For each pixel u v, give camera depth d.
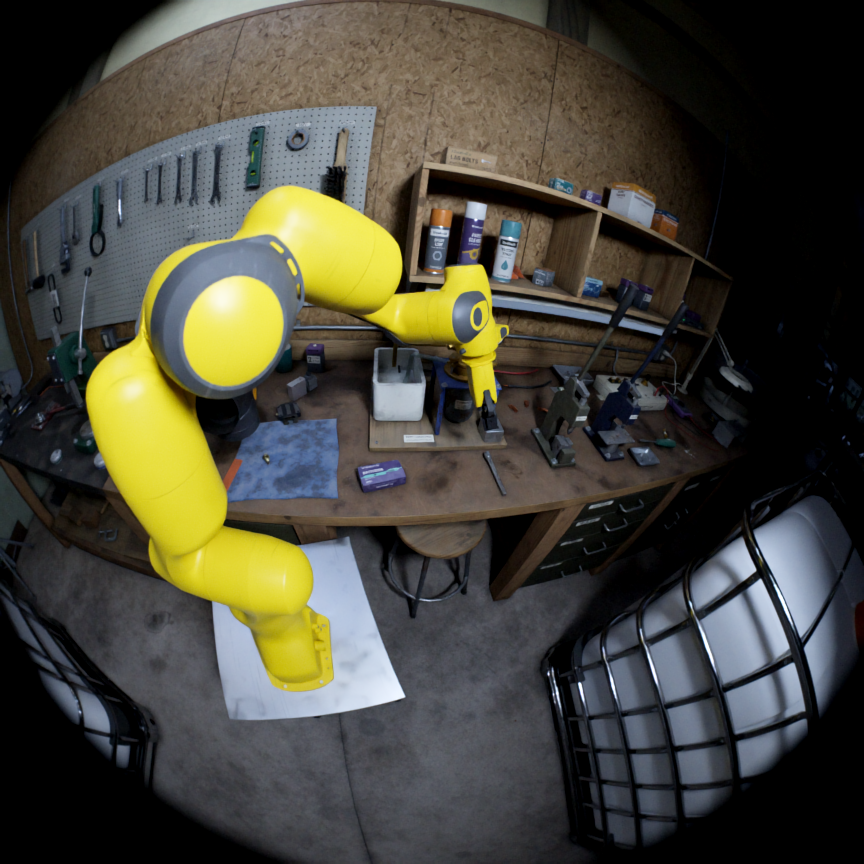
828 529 0.340
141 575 0.899
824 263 1.419
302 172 0.757
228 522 0.644
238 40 0.327
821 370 2.116
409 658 1.021
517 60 0.602
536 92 0.696
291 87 0.558
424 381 0.880
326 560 0.645
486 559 1.510
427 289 0.918
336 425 0.892
